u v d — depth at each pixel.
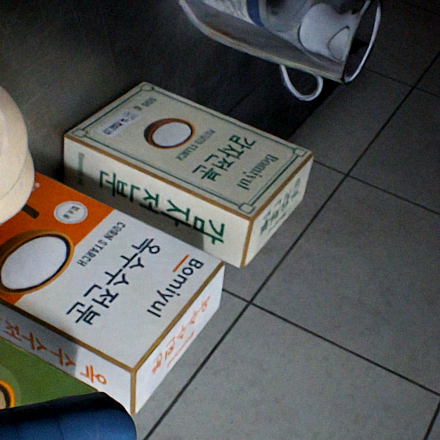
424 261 0.825
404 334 0.745
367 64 1.115
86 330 0.486
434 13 1.267
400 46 1.169
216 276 0.538
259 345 0.711
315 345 0.720
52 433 0.104
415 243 0.844
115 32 0.613
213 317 0.728
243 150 0.628
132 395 0.489
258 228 0.584
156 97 0.668
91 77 0.609
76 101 0.604
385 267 0.810
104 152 0.597
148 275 0.525
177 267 0.533
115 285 0.515
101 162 0.602
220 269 0.542
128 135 0.617
